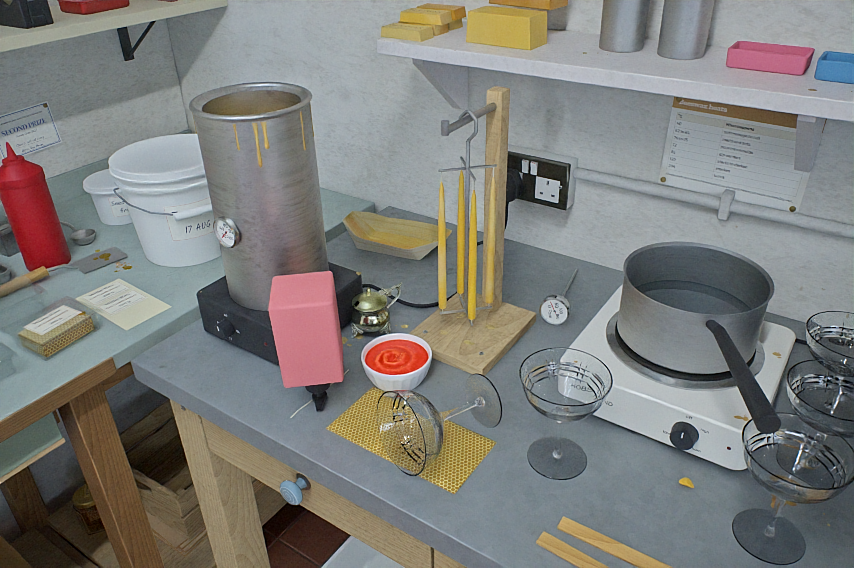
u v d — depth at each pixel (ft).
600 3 3.453
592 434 2.897
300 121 2.977
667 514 2.535
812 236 3.367
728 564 2.350
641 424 2.826
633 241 3.936
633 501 2.590
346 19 4.404
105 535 5.295
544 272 4.050
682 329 2.702
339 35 4.494
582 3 3.504
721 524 2.491
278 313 2.704
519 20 3.200
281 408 3.081
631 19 3.081
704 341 2.701
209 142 2.933
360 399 3.113
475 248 3.083
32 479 5.264
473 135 2.921
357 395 3.145
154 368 3.350
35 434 3.363
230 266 3.268
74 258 4.329
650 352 2.839
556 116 3.865
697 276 3.180
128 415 6.189
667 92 2.809
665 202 3.724
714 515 2.526
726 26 3.175
